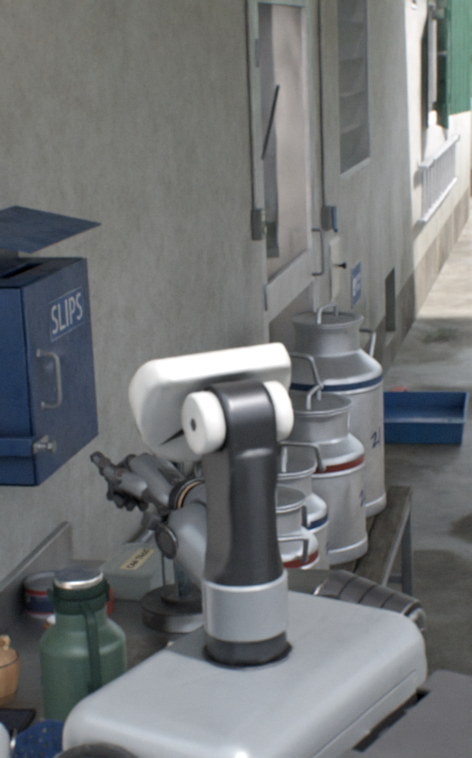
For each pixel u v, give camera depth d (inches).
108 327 124.77
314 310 229.18
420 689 41.84
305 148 222.78
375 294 303.18
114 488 74.34
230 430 39.54
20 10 104.01
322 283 236.00
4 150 101.23
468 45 467.69
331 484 154.25
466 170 576.91
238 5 172.75
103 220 123.08
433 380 315.50
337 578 50.37
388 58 318.73
